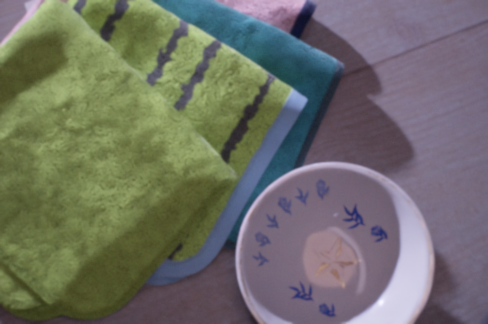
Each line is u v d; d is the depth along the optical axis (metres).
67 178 0.415
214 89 0.424
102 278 0.418
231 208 0.424
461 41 0.453
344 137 0.443
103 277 0.418
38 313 0.422
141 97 0.413
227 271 0.430
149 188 0.412
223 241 0.424
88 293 0.419
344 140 0.443
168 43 0.426
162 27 0.426
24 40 0.417
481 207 0.436
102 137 0.414
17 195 0.420
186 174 0.409
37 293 0.420
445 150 0.442
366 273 0.420
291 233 0.422
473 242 0.433
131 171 0.412
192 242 0.420
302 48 0.438
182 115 0.422
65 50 0.416
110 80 0.414
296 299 0.416
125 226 0.413
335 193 0.420
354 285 0.420
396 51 0.452
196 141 0.412
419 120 0.445
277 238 0.419
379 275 0.419
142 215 0.412
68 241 0.418
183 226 0.414
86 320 0.426
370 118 0.445
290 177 0.413
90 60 0.415
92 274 0.417
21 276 0.421
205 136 0.422
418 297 0.403
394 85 0.449
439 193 0.438
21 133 0.418
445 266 0.431
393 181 0.439
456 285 0.429
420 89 0.448
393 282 0.414
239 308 0.427
